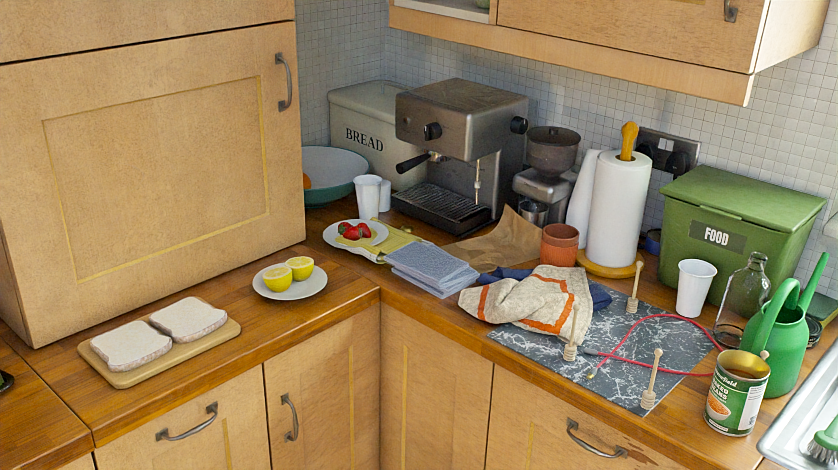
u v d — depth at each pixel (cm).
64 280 126.9
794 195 143.7
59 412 113.7
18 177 115.6
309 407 150.2
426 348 149.3
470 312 141.1
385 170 193.3
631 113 167.4
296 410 146.4
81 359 125.7
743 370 115.7
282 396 141.6
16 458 104.9
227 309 140.8
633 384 123.5
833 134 139.9
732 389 109.8
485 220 173.8
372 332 156.3
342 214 179.8
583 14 131.0
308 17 190.7
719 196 142.3
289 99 145.9
